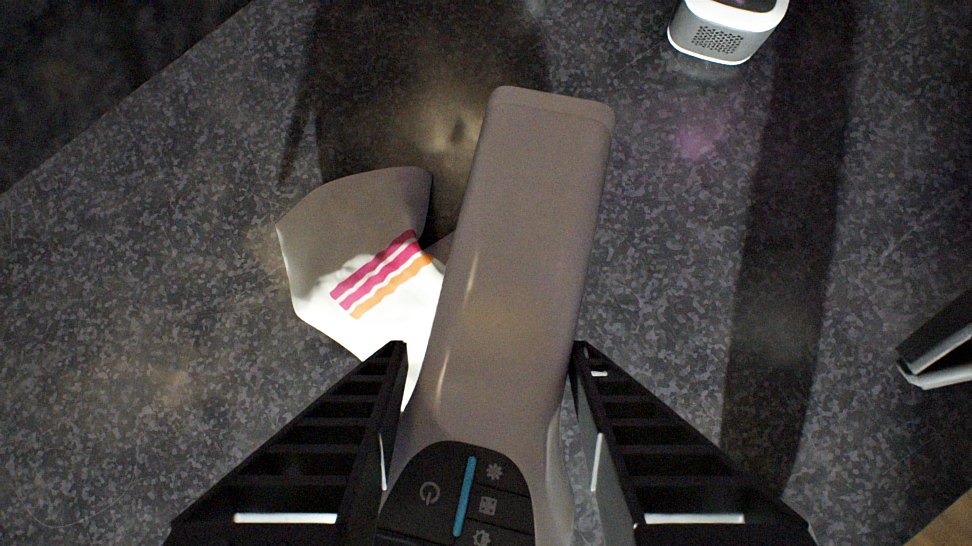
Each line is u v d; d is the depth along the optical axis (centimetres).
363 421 12.3
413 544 14.1
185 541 9.1
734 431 34.6
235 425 37.0
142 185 39.9
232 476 10.5
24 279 39.5
